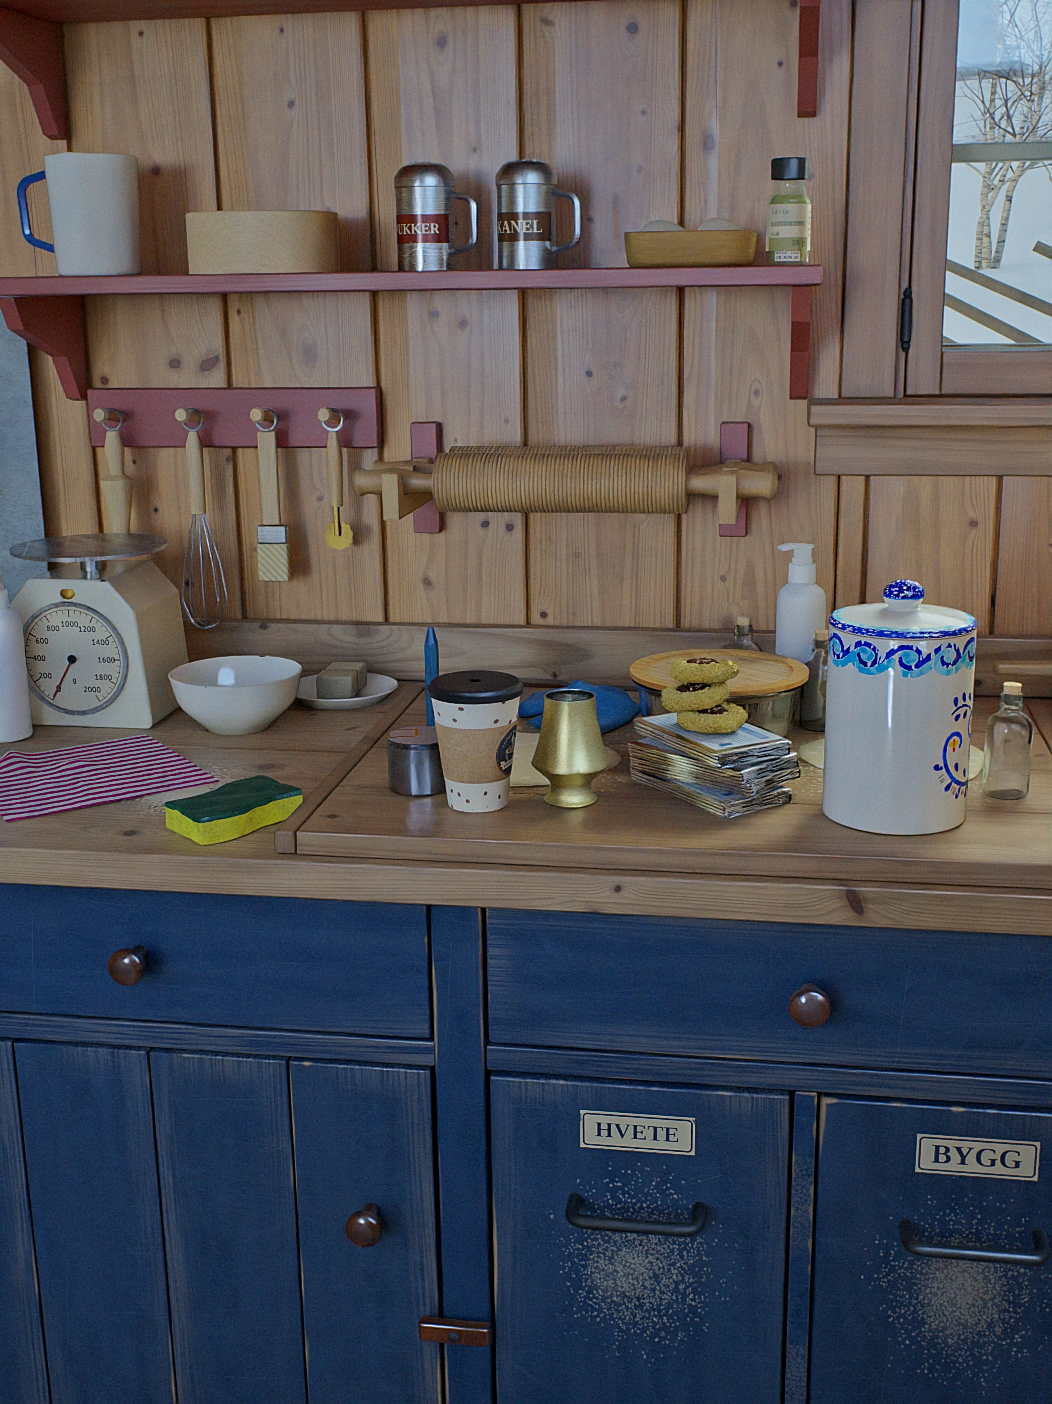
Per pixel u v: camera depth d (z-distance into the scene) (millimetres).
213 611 1976
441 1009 1384
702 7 1710
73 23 1823
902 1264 1377
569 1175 1408
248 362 1890
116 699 1732
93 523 1973
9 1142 1497
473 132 1779
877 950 1307
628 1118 1383
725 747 1355
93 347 1920
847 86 1704
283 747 1662
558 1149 1403
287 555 1883
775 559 1846
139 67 1821
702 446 1828
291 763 1607
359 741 1601
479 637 1897
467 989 1374
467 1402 1484
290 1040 1422
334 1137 1438
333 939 1387
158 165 1846
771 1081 1355
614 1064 1375
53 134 1835
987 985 1300
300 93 1799
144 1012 1437
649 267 1584
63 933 1429
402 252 1694
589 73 1743
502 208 1667
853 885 1265
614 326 1808
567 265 1799
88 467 1955
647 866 1299
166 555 1967
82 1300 1530
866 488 1819
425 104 1780
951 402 1699
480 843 1318
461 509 1723
